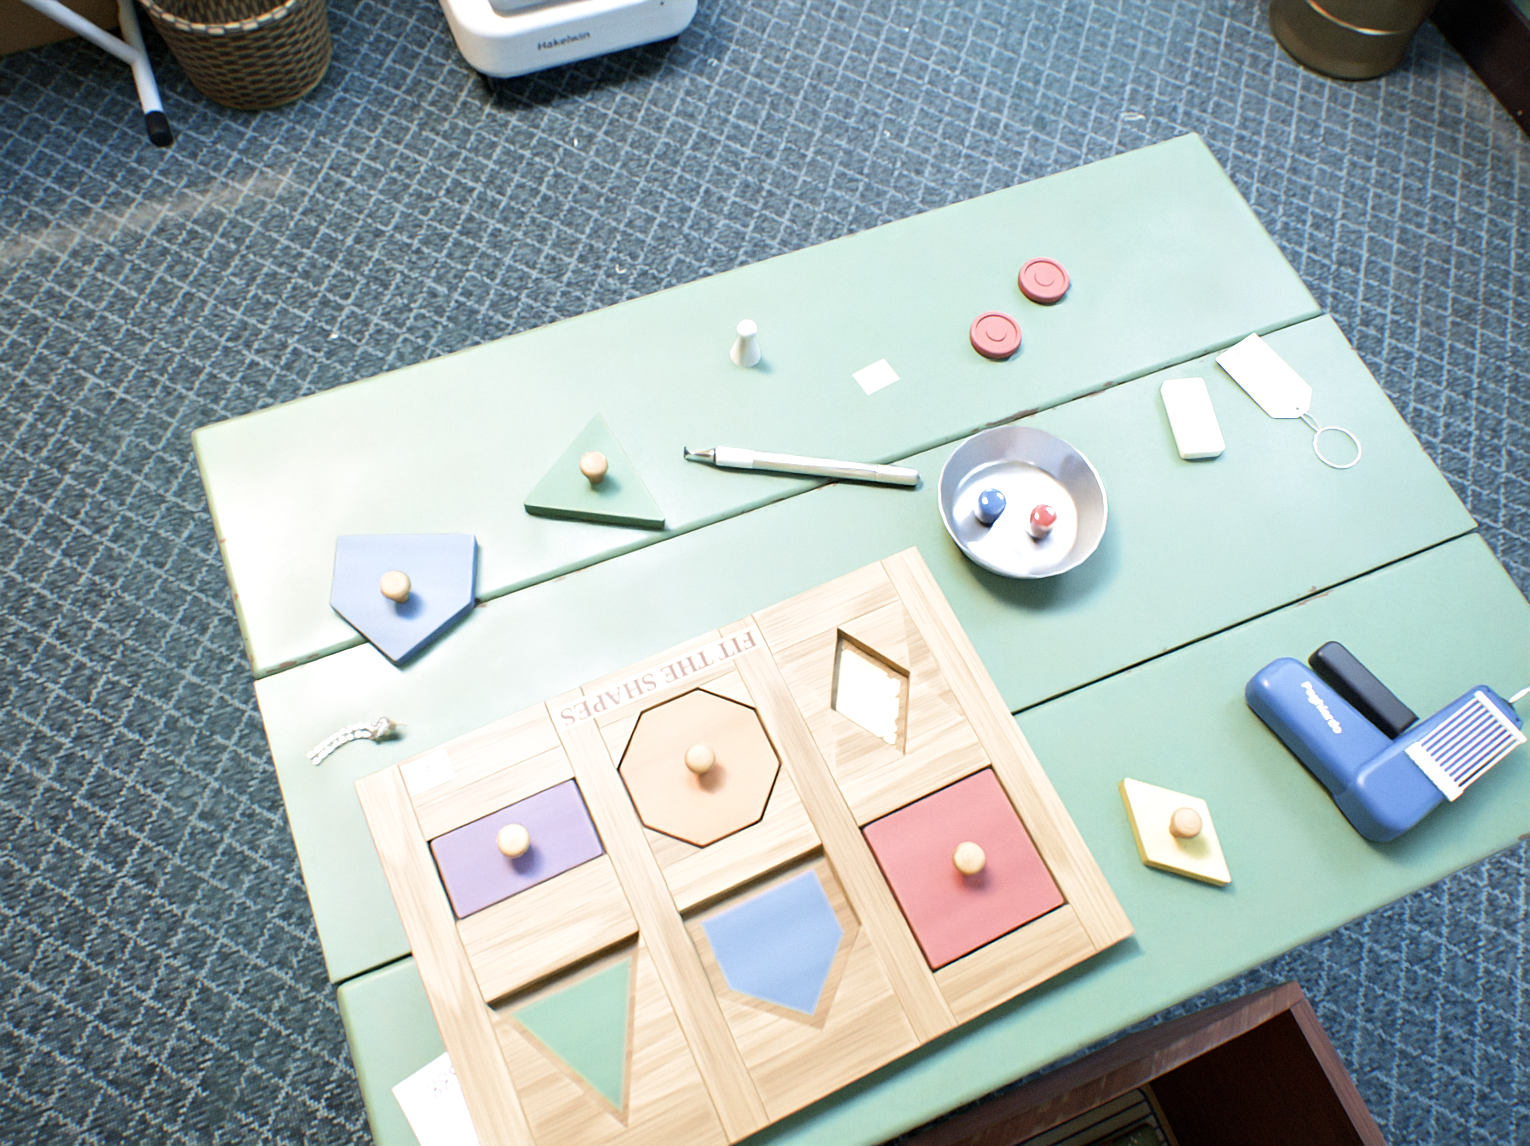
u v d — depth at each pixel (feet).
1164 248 2.491
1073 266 2.459
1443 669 2.140
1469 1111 4.153
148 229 5.328
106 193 5.394
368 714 1.995
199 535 4.749
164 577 4.670
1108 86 6.015
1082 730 2.055
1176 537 2.217
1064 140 5.852
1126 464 2.275
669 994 1.797
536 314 5.264
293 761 1.956
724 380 2.299
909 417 2.289
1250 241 2.512
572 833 1.885
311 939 4.162
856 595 2.079
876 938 1.847
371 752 1.969
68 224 5.314
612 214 5.511
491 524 2.148
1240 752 2.055
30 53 5.698
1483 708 2.009
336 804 1.932
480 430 2.224
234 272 5.262
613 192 5.563
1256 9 6.299
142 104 5.539
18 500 4.765
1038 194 2.531
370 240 5.373
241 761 4.398
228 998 4.070
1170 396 2.311
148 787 4.340
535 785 1.913
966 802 1.942
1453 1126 4.130
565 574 2.127
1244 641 2.140
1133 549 2.202
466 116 5.696
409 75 5.779
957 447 2.172
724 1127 1.729
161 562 4.694
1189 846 1.954
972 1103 4.071
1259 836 1.998
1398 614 2.180
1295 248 5.662
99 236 5.298
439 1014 1.767
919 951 1.844
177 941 4.134
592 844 1.880
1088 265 2.462
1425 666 2.141
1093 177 2.558
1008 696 2.072
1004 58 6.051
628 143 5.686
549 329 2.323
